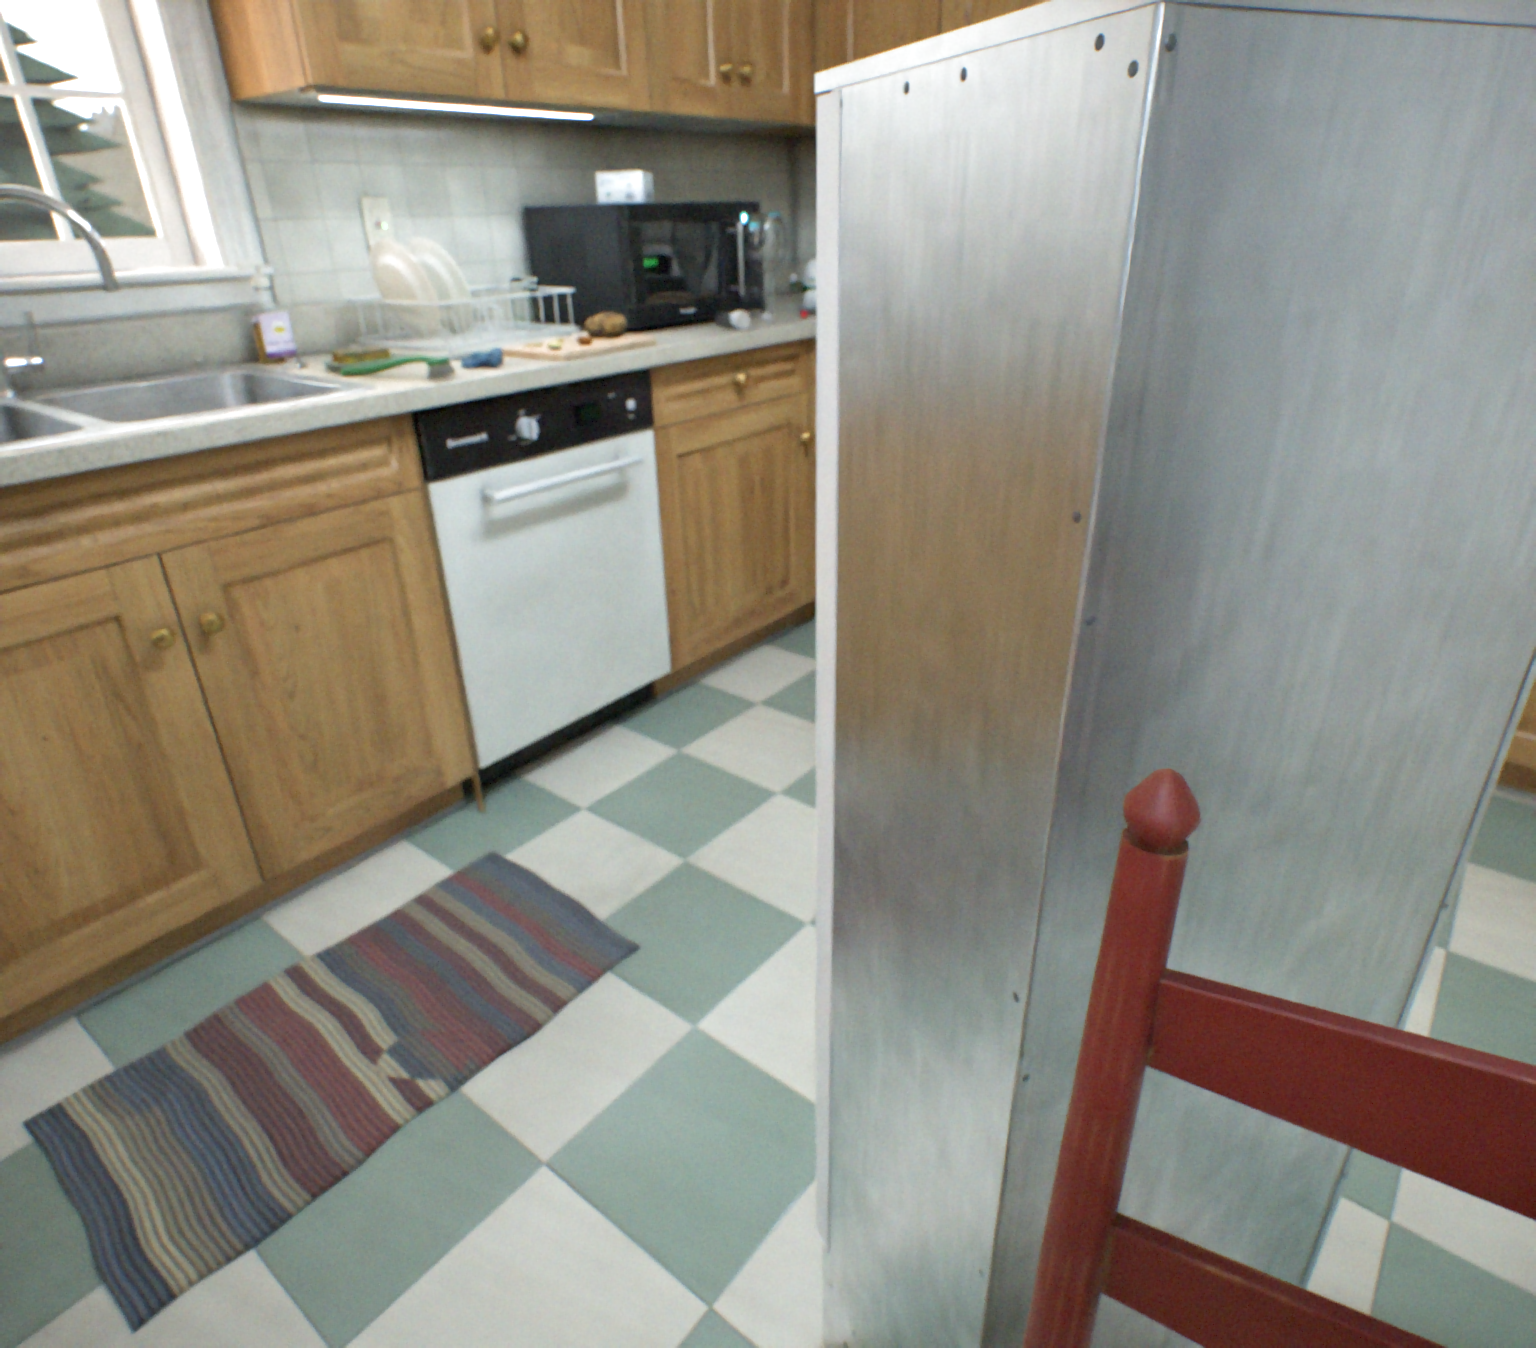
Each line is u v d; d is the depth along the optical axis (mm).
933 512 526
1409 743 585
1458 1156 350
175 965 1658
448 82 1866
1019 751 493
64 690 1374
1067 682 446
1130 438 402
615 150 2596
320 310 2080
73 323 1759
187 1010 1562
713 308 2478
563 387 1918
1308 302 411
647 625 2307
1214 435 420
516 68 1970
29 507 1285
